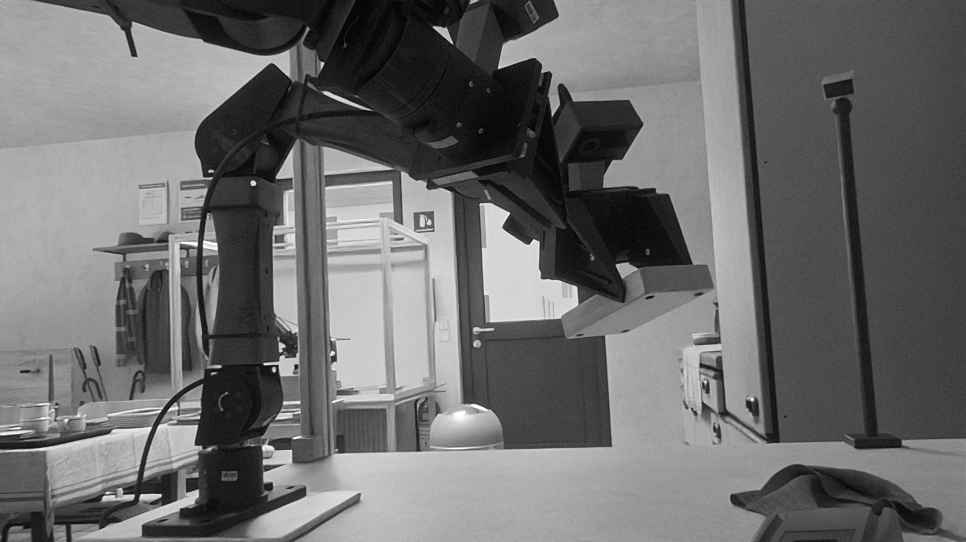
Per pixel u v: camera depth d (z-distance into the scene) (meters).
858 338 1.086
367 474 1.047
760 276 1.827
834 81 1.108
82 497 2.288
